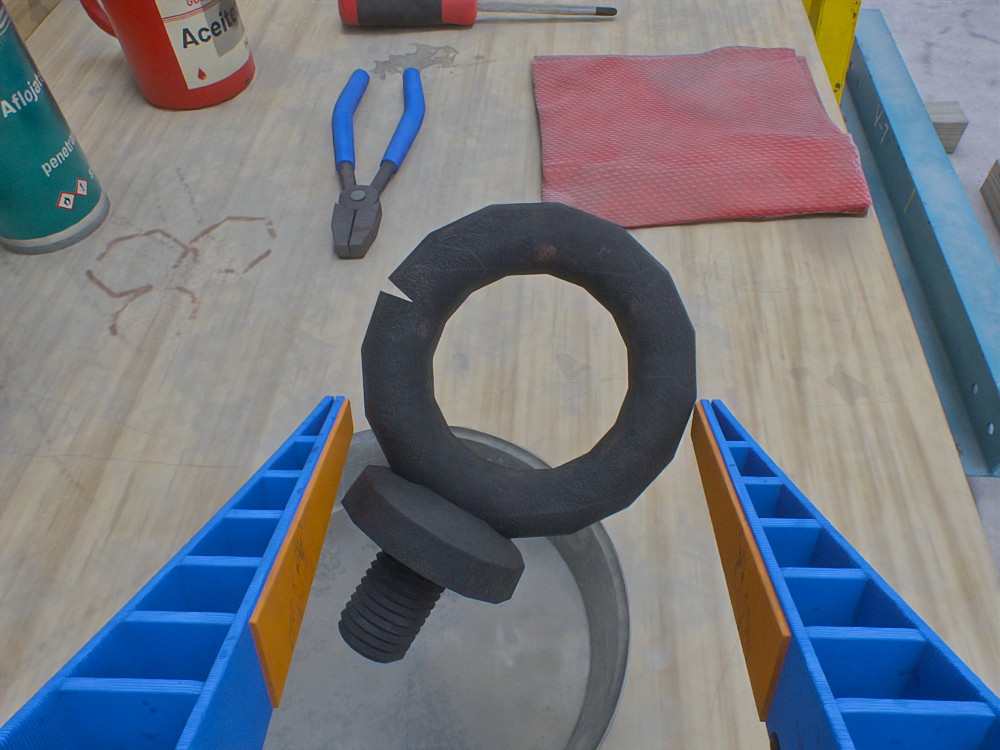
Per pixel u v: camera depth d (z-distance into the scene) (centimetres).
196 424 35.8
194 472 34.2
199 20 48.2
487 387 36.3
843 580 11.0
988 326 121.9
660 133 46.2
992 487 132.2
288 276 41.7
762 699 11.0
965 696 9.4
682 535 31.2
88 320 40.3
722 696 27.3
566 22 57.2
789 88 49.2
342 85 53.2
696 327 38.1
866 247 41.0
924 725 9.1
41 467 34.7
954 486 32.0
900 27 226.3
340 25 58.5
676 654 28.3
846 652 10.1
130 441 35.4
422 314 14.8
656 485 32.7
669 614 29.2
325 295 40.6
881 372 35.8
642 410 15.3
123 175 48.0
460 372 37.0
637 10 57.8
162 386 37.3
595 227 14.9
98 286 41.9
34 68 39.2
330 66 54.9
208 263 42.6
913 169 146.7
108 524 32.7
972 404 128.5
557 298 39.7
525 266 15.1
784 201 42.2
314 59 55.6
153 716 9.6
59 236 43.3
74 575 31.4
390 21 56.5
